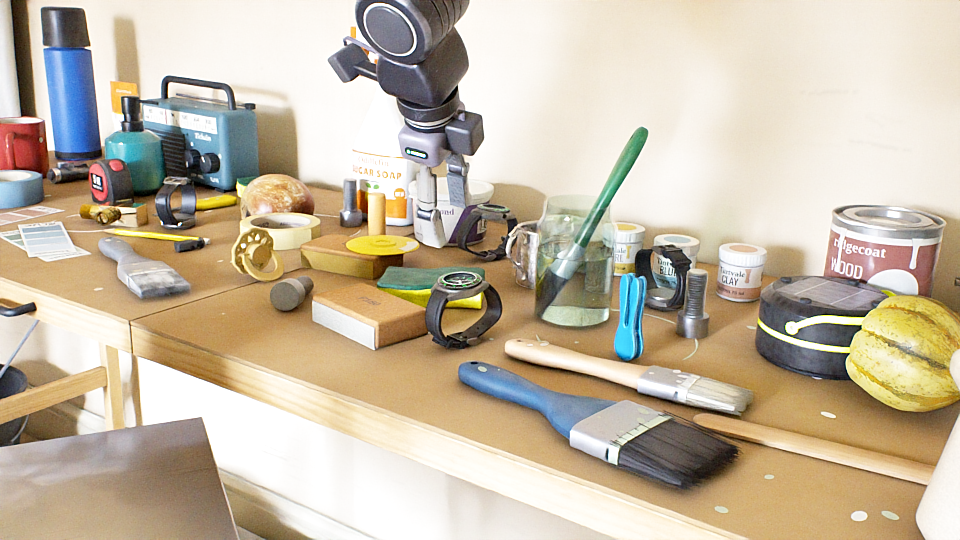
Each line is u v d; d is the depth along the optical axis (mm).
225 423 1819
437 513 1543
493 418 710
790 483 631
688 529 587
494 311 873
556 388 767
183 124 1450
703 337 892
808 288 847
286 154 1552
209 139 1418
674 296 943
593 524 629
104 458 927
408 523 1588
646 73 1156
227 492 1837
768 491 620
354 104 1441
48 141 1940
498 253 1124
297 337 860
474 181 1235
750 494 615
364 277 1038
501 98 1285
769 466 653
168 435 976
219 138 1402
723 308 979
